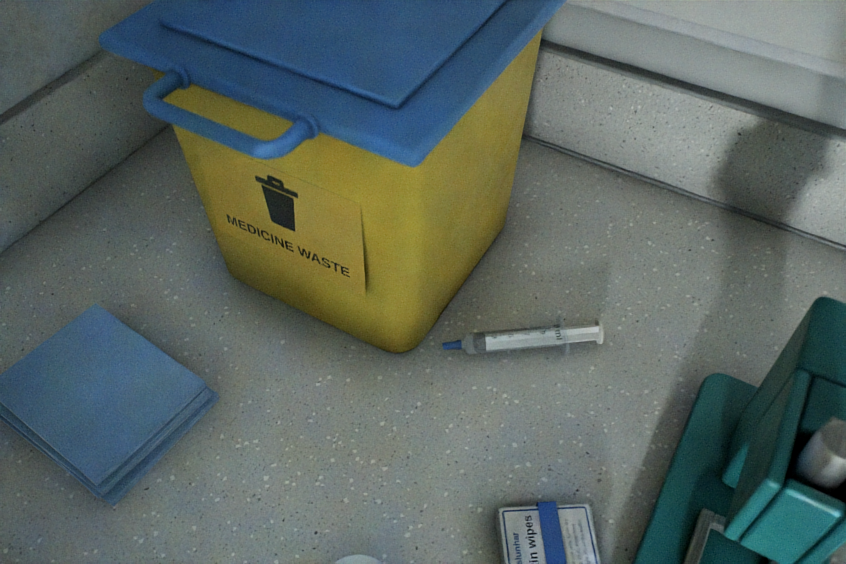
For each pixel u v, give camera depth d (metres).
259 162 0.463
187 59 0.421
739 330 0.578
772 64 0.575
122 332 0.541
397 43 0.425
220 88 0.410
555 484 0.491
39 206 0.638
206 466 0.497
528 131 0.728
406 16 0.445
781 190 0.631
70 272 0.611
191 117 0.387
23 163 0.608
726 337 0.573
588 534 0.452
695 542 0.442
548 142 0.725
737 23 0.532
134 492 0.484
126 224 0.648
